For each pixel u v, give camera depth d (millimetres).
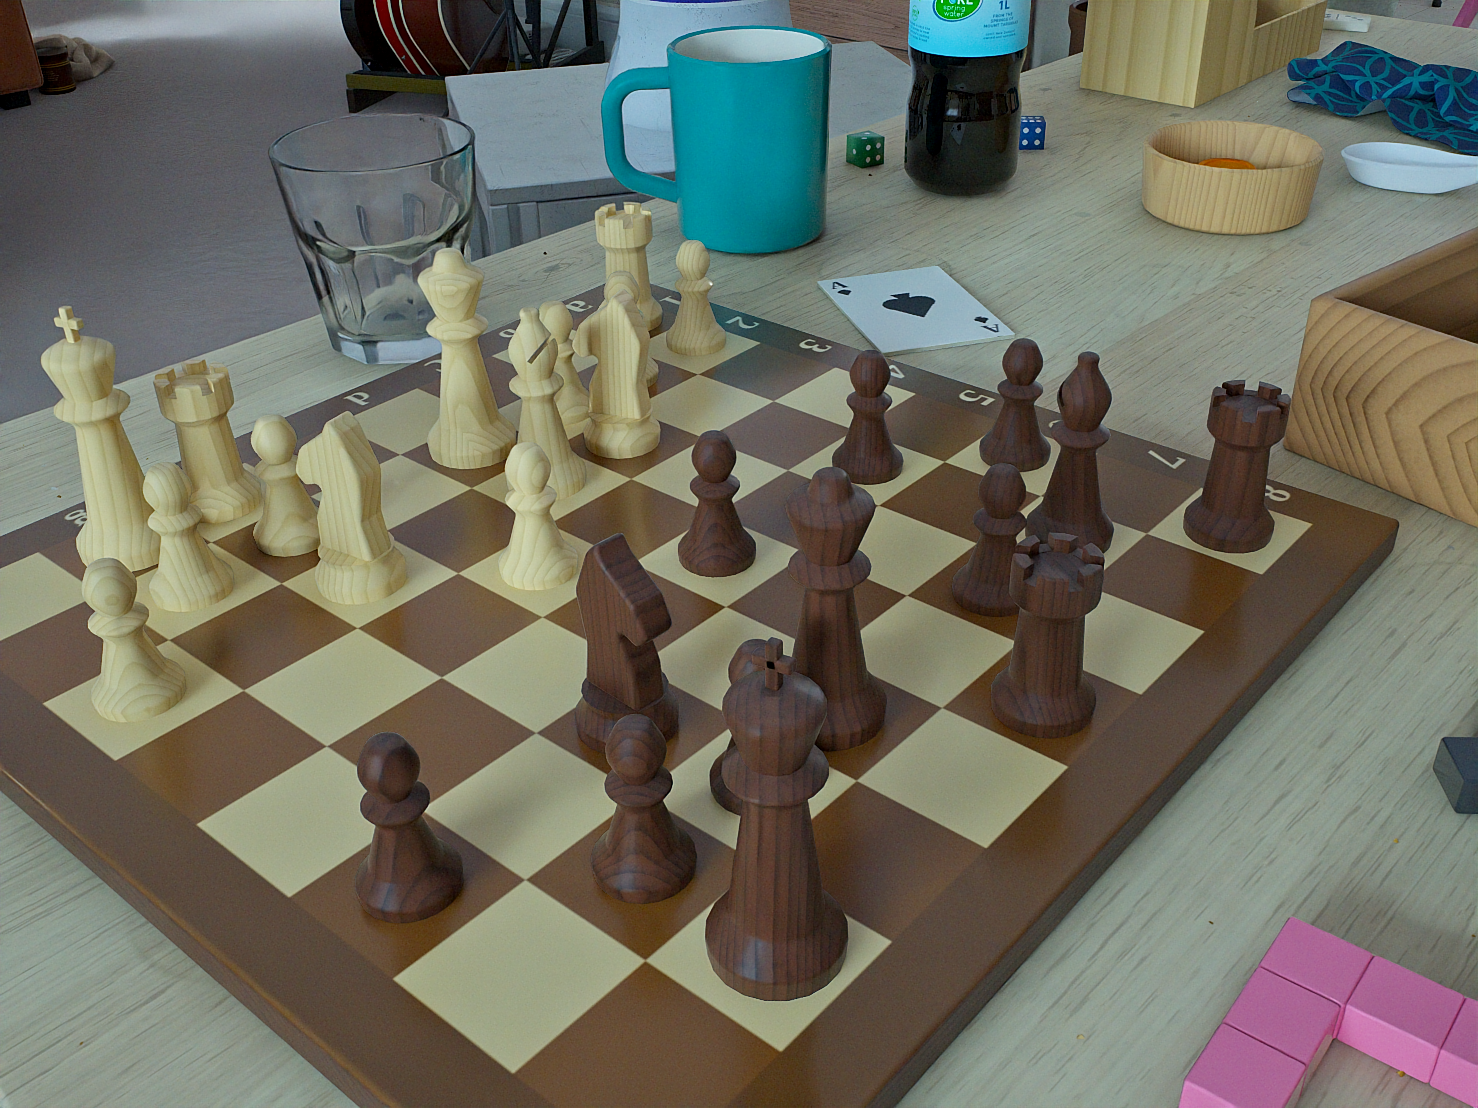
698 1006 324
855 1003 324
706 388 589
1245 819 390
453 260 506
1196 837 384
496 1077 309
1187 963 348
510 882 357
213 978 348
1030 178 845
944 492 514
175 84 4036
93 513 476
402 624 452
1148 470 524
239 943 342
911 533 491
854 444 518
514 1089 306
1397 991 325
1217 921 359
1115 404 598
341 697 421
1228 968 347
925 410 568
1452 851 378
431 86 3653
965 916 345
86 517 511
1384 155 837
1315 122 928
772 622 449
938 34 771
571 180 1242
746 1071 309
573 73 1543
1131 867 375
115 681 411
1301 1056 311
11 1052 333
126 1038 336
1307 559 473
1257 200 746
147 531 481
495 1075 309
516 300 705
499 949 339
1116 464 529
